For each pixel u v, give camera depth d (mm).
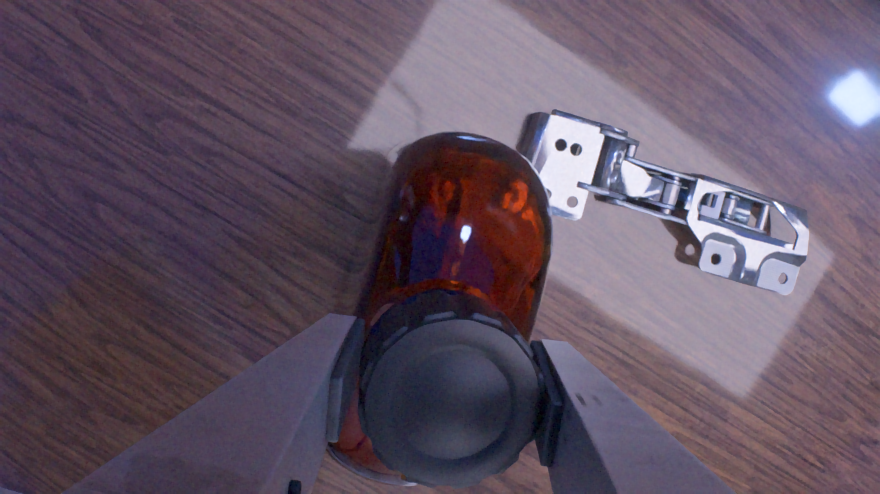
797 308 347
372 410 111
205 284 316
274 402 90
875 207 343
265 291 320
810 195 338
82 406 319
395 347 110
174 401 323
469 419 111
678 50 321
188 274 315
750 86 327
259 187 312
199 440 75
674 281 338
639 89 322
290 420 85
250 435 79
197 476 67
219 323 320
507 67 315
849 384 358
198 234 313
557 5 312
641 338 340
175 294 316
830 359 354
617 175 309
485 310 116
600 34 316
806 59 327
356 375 135
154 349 319
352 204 317
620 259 333
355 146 314
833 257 345
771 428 357
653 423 99
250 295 319
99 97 299
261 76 305
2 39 289
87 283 311
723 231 316
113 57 297
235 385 94
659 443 91
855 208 342
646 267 335
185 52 300
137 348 318
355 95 310
